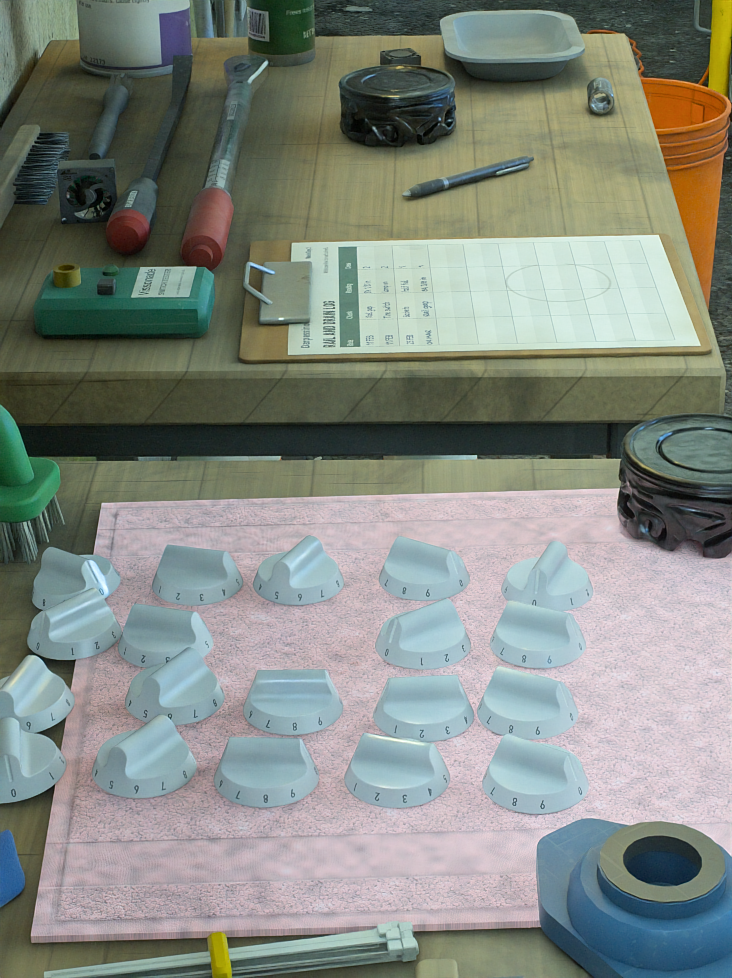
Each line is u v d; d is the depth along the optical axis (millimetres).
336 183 1858
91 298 1559
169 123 1973
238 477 1374
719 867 941
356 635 1192
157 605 1224
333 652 1177
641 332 1556
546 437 1569
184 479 1373
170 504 1332
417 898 988
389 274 1662
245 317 1594
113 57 2136
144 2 2113
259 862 1014
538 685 1106
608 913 930
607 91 2003
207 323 1565
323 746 1097
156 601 1228
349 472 1377
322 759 1087
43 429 1576
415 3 5815
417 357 1527
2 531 1272
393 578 1229
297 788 1056
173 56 2097
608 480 1361
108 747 1083
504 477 1367
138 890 996
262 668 1164
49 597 1225
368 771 1061
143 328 1562
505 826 1035
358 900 987
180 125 2007
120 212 1709
